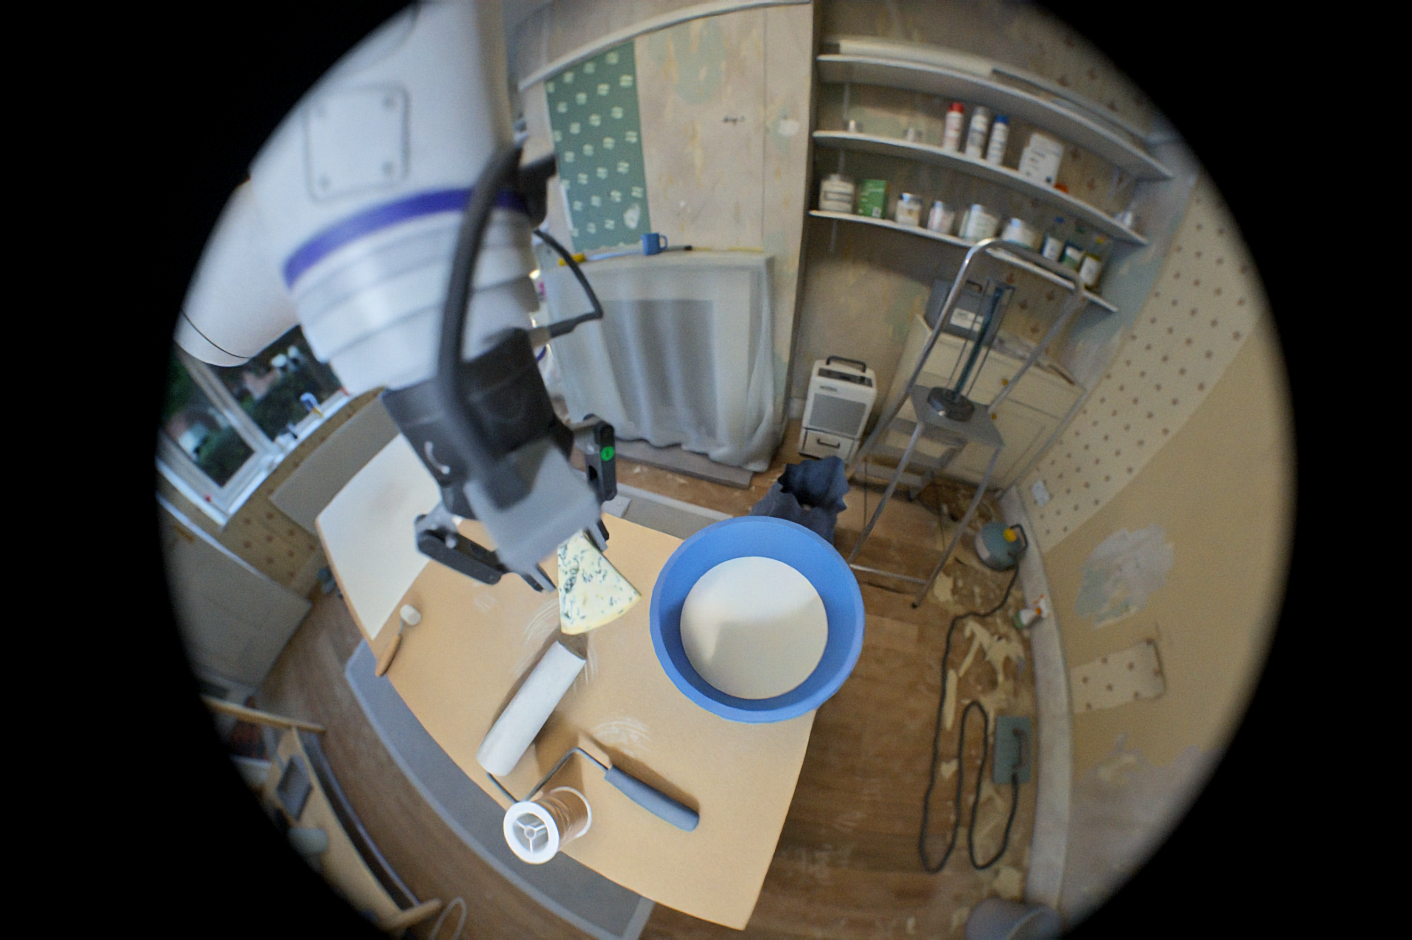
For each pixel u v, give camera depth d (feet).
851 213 3.377
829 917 1.116
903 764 2.255
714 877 0.617
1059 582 2.797
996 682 2.680
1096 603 2.042
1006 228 2.332
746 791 0.894
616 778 0.858
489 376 0.291
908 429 3.369
